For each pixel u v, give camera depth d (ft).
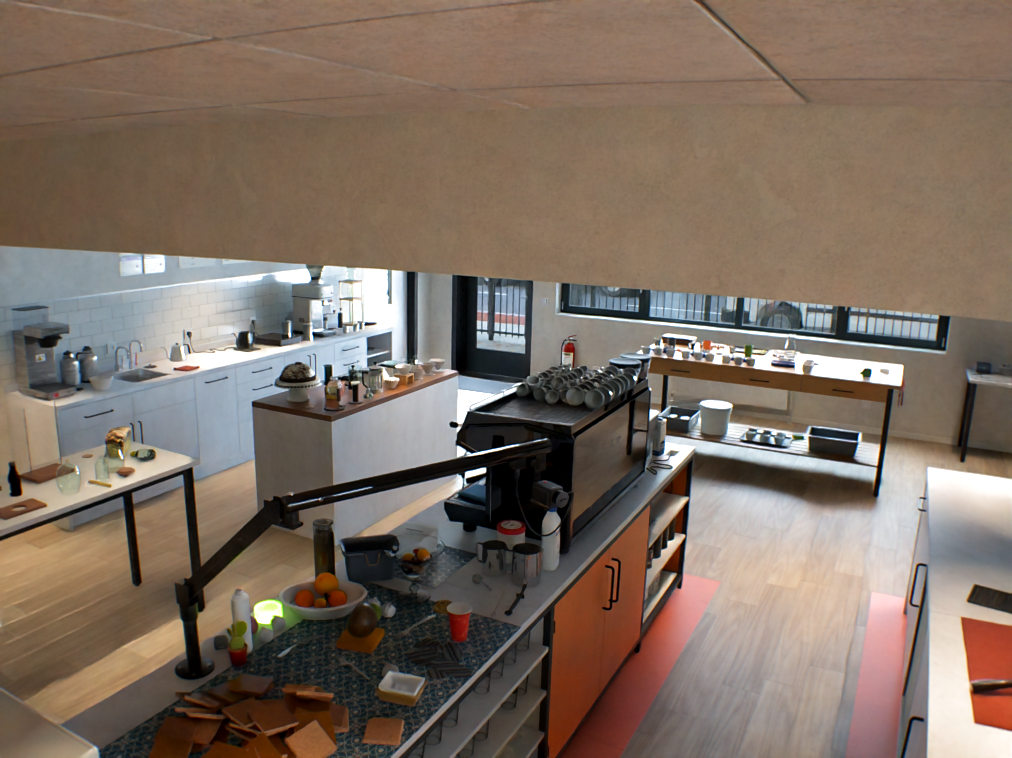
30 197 9.477
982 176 4.860
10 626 13.471
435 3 2.745
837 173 5.274
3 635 13.165
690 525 18.982
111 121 7.270
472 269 6.726
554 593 9.521
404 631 8.544
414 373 20.039
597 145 6.022
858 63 3.590
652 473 13.621
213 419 21.183
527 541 10.934
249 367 22.161
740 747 11.075
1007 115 4.723
